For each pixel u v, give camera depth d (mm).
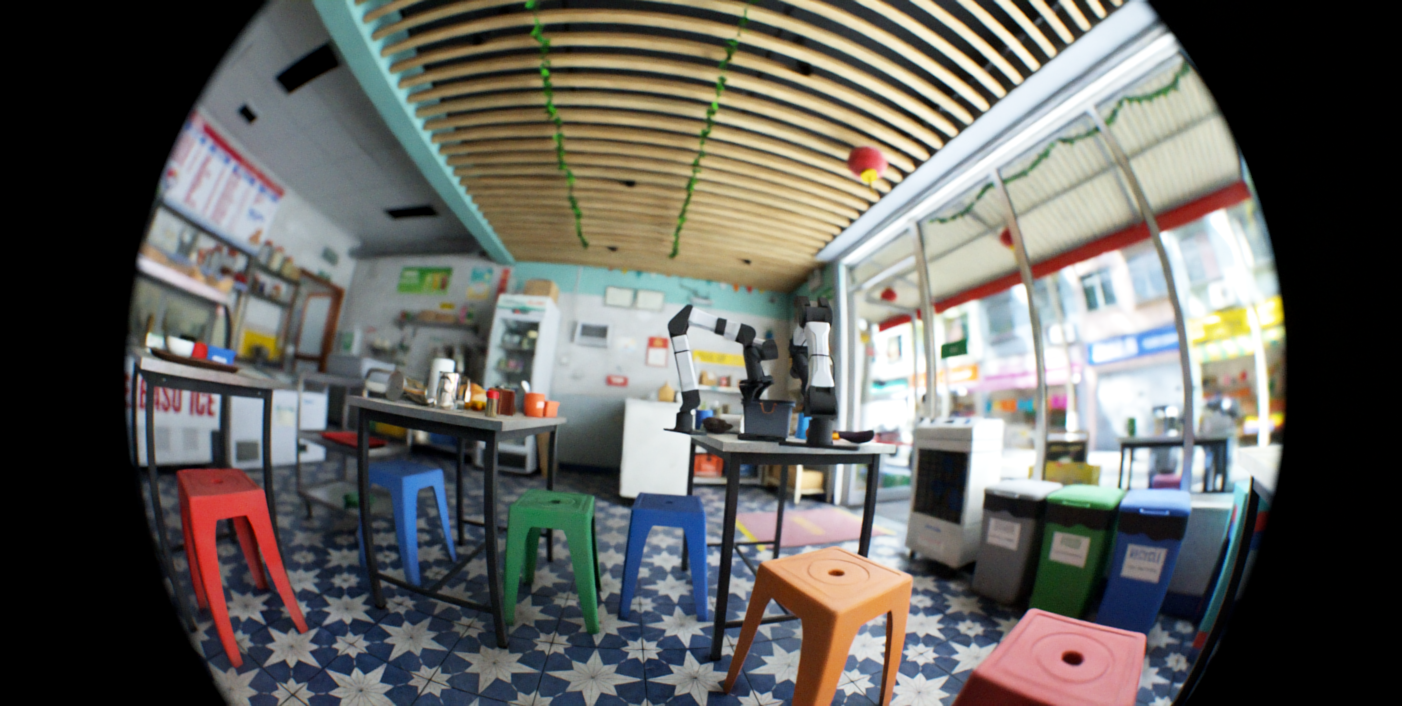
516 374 3600
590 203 2623
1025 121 946
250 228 1012
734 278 4131
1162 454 1217
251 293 1267
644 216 2869
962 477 1412
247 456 737
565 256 3701
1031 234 1953
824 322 882
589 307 3970
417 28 753
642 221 3014
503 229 2999
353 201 2252
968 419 1375
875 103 1360
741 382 1158
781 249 3294
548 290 3350
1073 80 507
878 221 2472
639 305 4098
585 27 1172
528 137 2094
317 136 1101
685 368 1127
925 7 632
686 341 1135
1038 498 840
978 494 1259
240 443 683
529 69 1418
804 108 1800
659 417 2703
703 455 3812
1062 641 199
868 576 609
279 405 1103
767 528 2222
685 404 1094
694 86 1454
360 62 595
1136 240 1018
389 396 764
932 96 1140
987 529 1050
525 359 3643
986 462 1290
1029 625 278
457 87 1156
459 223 3295
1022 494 912
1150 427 1412
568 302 3920
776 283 4236
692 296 4262
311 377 859
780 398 4357
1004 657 236
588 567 923
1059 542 683
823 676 439
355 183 1976
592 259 3768
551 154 1989
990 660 242
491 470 747
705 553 1096
